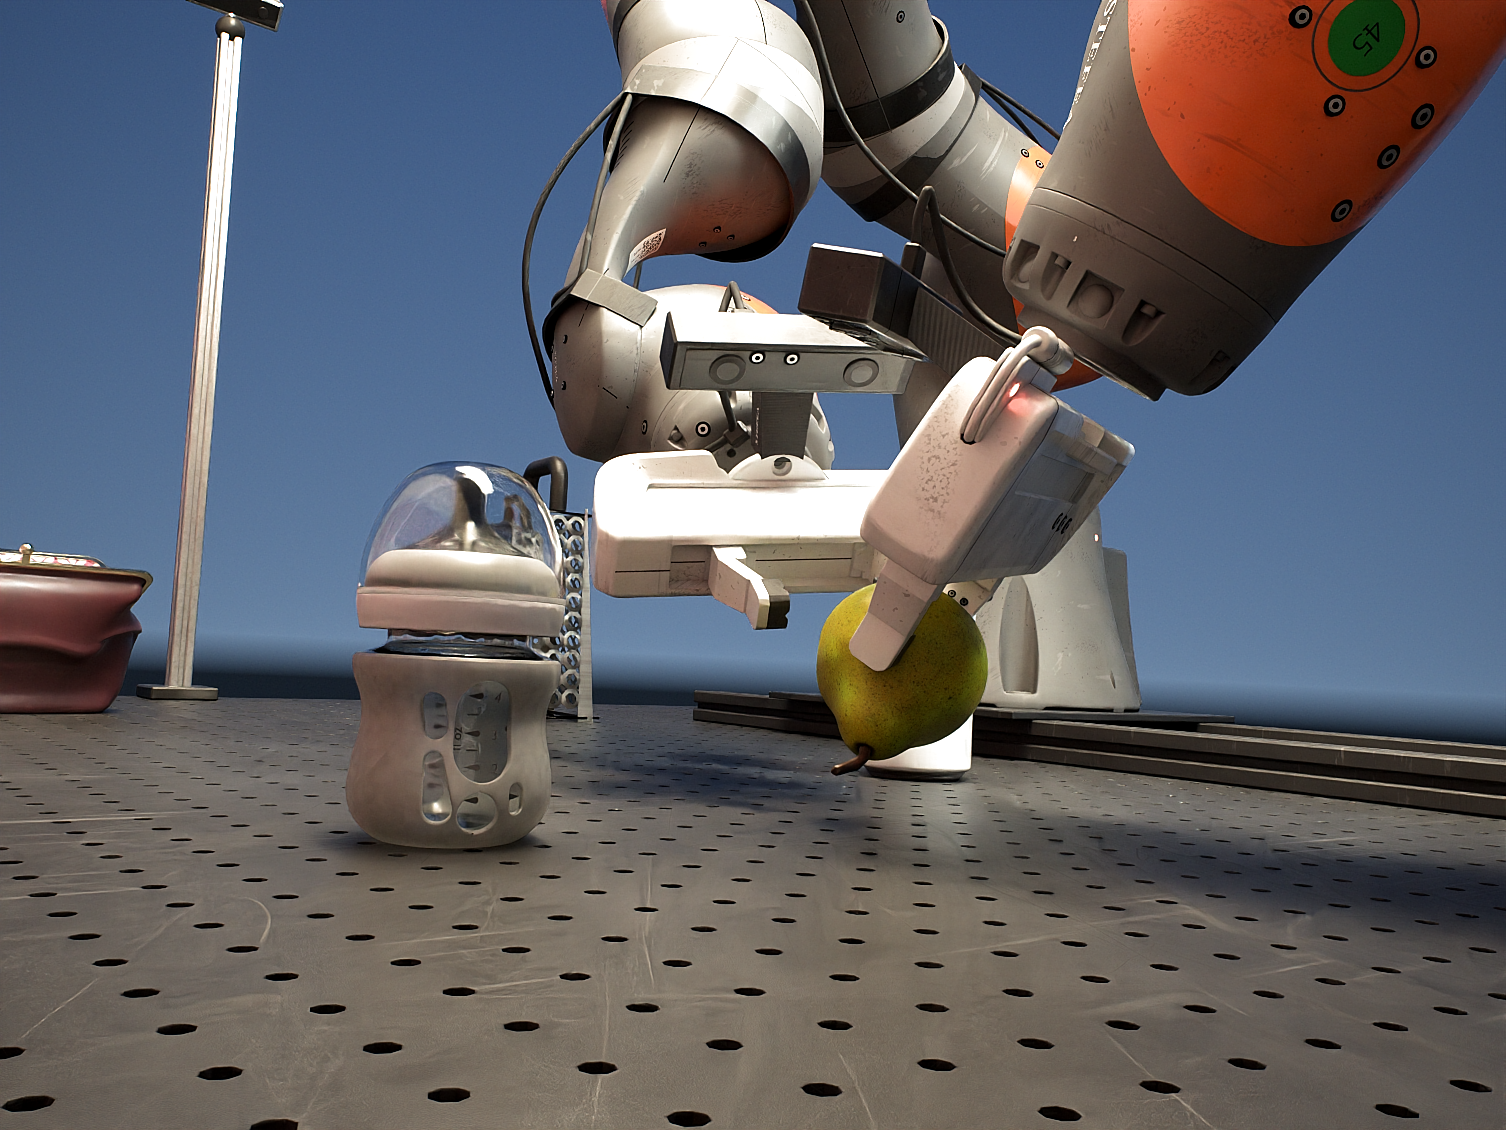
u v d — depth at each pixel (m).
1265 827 0.588
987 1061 0.215
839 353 0.620
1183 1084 0.209
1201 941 0.324
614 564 0.584
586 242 0.746
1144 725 1.109
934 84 0.968
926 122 0.978
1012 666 1.036
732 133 0.781
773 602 0.560
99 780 0.549
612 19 0.890
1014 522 0.470
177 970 0.249
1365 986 0.285
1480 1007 0.272
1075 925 0.335
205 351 1.254
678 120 0.783
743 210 0.814
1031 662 1.030
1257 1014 0.256
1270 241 0.437
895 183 0.883
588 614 1.168
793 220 0.832
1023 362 0.407
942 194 1.006
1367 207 0.444
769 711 1.195
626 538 0.580
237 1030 0.213
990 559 0.472
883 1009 0.244
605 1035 0.219
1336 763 0.759
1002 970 0.281
